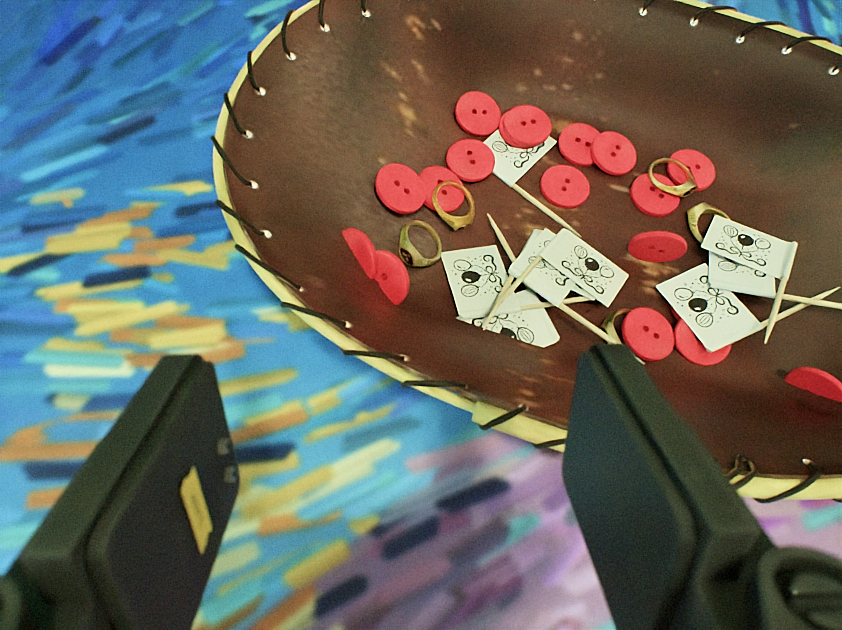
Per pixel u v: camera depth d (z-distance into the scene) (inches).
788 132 9.98
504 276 8.95
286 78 8.51
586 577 7.46
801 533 7.89
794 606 2.06
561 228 9.59
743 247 9.29
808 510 8.03
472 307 8.55
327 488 7.68
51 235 8.92
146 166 9.57
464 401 6.67
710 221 9.86
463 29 9.92
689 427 3.22
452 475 7.87
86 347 8.23
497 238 9.42
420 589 7.26
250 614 7.01
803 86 9.63
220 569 7.19
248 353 8.37
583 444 3.53
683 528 2.30
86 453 7.64
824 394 7.91
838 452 6.87
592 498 3.38
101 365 8.14
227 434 3.72
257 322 8.58
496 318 8.59
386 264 8.11
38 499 7.37
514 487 7.86
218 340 8.42
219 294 8.72
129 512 2.40
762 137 10.14
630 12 9.89
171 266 8.85
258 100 8.21
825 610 2.05
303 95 8.59
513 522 7.68
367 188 8.94
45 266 8.70
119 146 9.69
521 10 9.94
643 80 10.18
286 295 6.86
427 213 9.42
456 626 7.12
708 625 2.22
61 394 7.93
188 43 10.76
